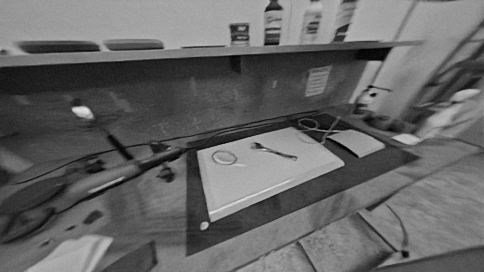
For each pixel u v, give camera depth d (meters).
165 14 0.476
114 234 0.367
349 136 0.663
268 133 0.720
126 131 0.656
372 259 0.882
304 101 0.934
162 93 0.610
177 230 0.370
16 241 0.360
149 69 0.543
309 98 0.933
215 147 0.635
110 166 0.582
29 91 0.468
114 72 0.513
